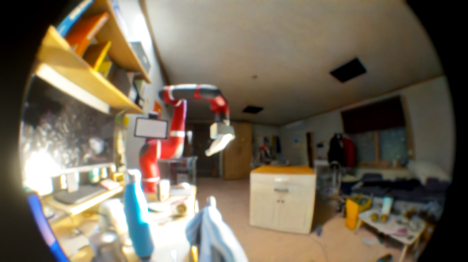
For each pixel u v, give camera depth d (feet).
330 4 1.471
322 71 4.560
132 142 2.859
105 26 0.713
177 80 5.698
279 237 3.281
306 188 3.519
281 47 3.576
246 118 13.951
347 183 5.813
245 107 10.035
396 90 3.674
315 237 2.872
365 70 3.311
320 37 2.729
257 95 7.907
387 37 1.410
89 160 0.952
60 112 0.466
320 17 1.993
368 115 5.974
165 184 1.993
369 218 2.009
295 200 3.620
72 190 0.630
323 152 10.351
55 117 0.403
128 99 1.731
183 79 5.677
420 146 2.319
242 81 6.181
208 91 1.774
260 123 16.381
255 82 6.254
